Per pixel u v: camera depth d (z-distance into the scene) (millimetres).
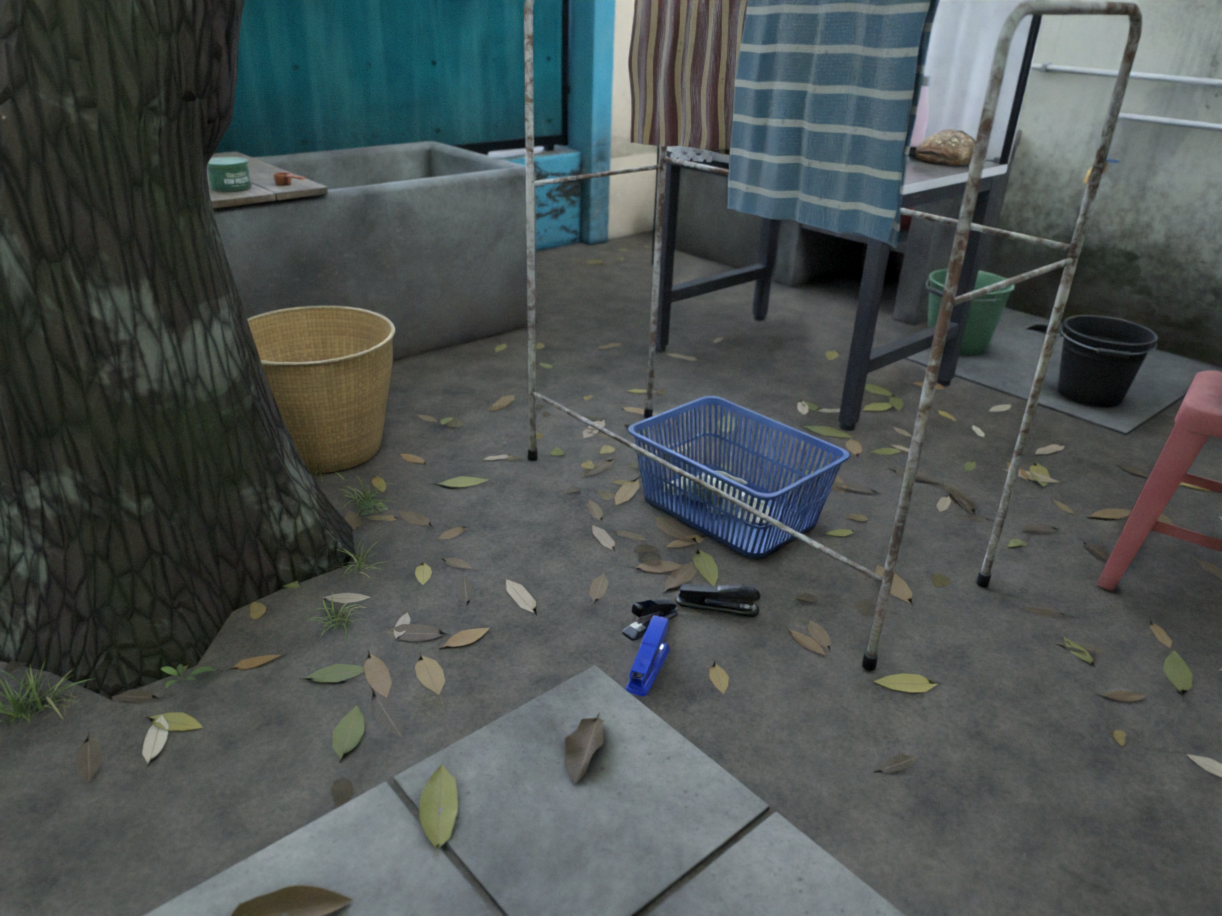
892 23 1379
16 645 1711
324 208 2729
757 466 2353
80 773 1486
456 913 1280
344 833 1392
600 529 2188
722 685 1719
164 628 1704
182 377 1675
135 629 1678
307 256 2751
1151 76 3130
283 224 2666
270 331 2492
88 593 1662
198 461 1750
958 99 2794
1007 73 2665
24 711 1600
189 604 1743
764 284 3503
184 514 1740
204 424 1740
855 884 1340
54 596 1675
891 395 2959
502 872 1340
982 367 3189
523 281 3333
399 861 1352
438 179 2966
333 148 3617
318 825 1404
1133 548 1974
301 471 2011
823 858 1378
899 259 4114
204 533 1795
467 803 1450
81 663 1673
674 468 2045
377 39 3570
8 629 1713
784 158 1594
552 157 4222
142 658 1680
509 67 4000
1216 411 1811
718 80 1894
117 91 1429
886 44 1397
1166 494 1906
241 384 1810
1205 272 3215
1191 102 3099
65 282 1477
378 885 1315
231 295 1787
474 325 3262
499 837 1394
